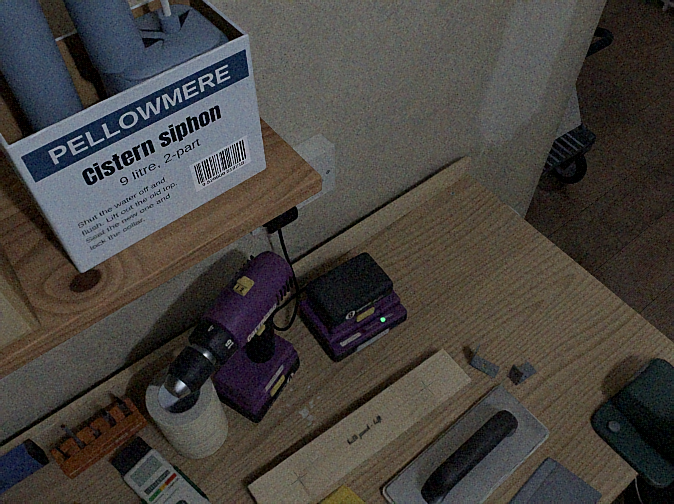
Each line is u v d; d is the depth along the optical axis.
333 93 0.829
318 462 0.823
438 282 1.030
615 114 2.471
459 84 1.017
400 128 0.991
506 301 1.008
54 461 0.857
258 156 0.536
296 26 0.708
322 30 0.738
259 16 0.665
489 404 0.887
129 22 0.407
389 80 0.888
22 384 0.813
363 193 1.052
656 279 2.006
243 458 0.860
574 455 0.860
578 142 2.031
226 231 0.516
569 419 0.890
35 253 0.502
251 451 0.866
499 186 1.420
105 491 0.833
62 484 0.838
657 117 2.461
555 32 1.108
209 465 0.854
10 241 0.509
